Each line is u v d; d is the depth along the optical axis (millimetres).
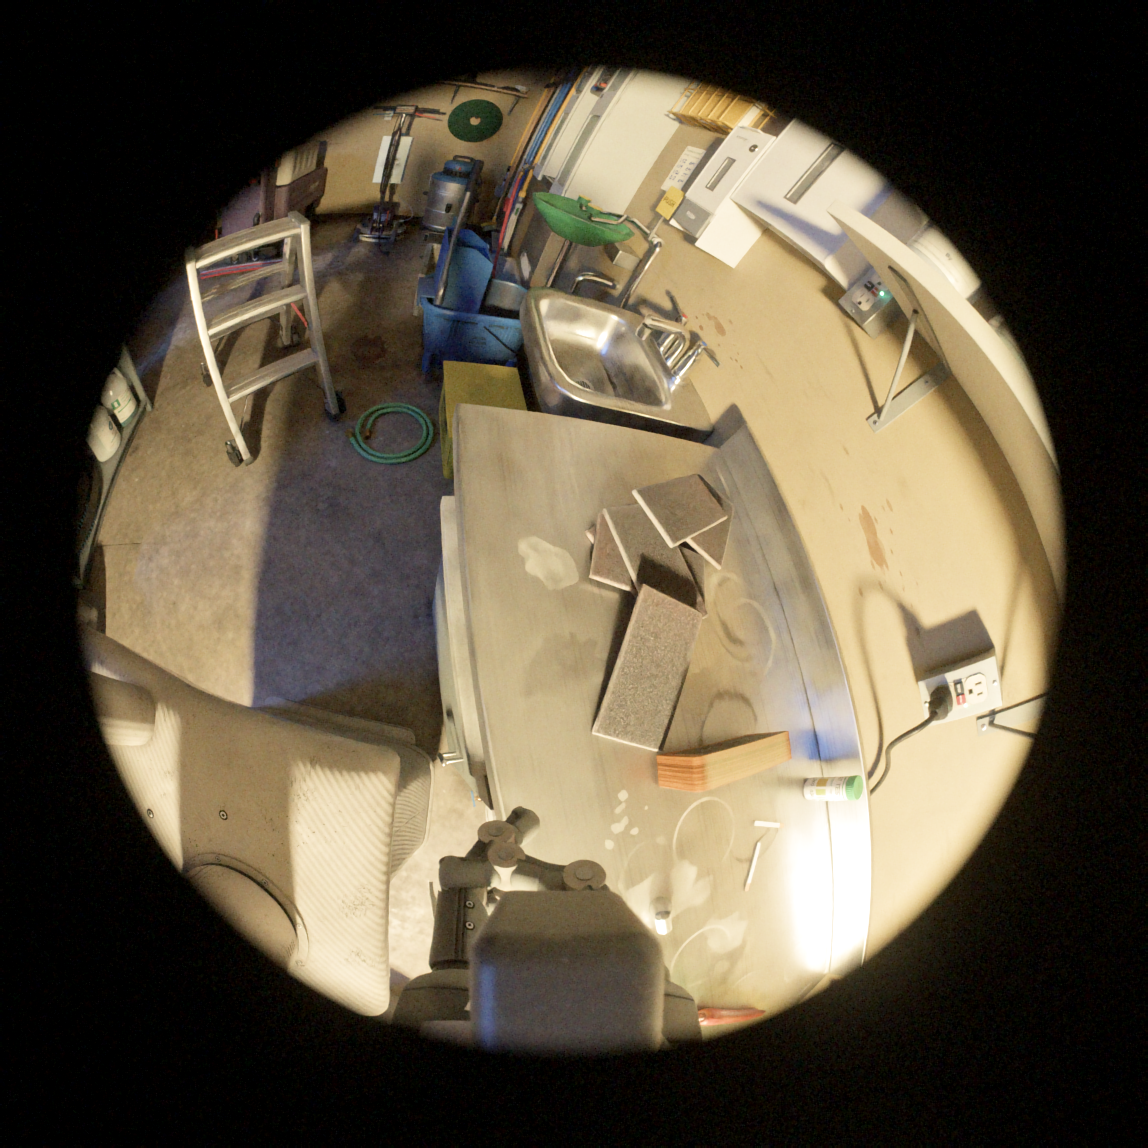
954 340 156
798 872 316
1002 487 221
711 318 630
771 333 511
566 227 659
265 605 912
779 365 510
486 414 410
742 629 435
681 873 275
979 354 118
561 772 282
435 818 879
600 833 269
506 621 320
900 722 341
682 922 249
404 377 1482
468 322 1239
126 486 733
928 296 138
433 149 1565
